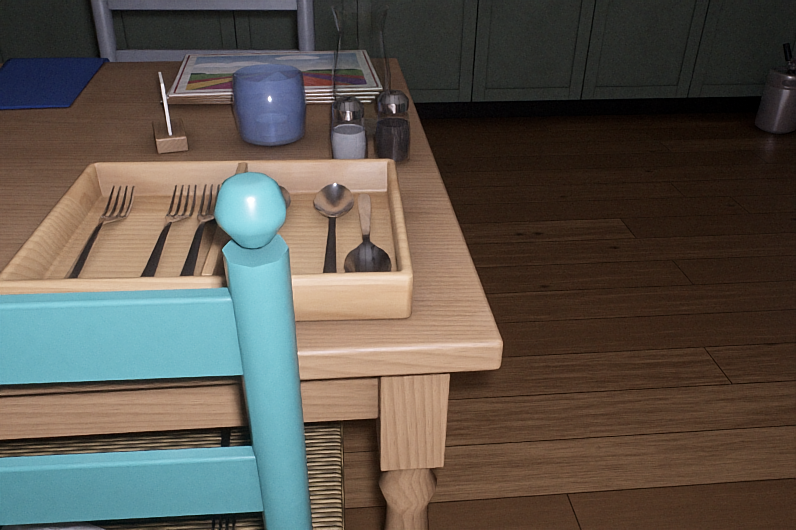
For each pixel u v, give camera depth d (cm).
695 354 170.8
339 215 63.5
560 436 146.5
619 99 320.6
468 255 61.3
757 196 249.6
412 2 283.5
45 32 276.5
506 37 294.3
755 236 223.6
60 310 34.2
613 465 139.7
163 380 49.4
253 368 36.3
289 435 39.6
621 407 154.3
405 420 57.9
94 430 57.7
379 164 69.4
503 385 160.2
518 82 304.8
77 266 56.9
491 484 135.2
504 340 174.9
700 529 126.8
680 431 148.1
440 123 312.2
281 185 69.9
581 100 319.1
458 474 137.3
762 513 130.0
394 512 65.7
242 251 33.4
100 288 49.7
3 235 63.5
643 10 293.8
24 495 41.9
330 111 94.2
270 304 34.0
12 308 34.0
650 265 207.3
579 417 151.4
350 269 56.5
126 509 43.4
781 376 164.0
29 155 79.8
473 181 258.2
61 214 59.7
